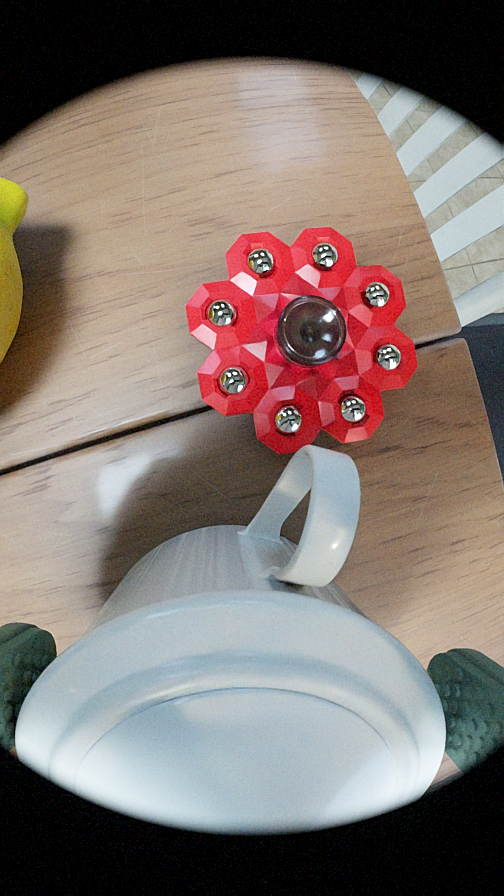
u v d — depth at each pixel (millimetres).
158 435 122
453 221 272
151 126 118
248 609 60
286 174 124
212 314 109
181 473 123
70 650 58
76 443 120
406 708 61
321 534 56
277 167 123
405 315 130
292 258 115
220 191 122
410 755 59
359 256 127
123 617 60
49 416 118
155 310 120
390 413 130
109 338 119
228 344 113
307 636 60
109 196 118
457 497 134
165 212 120
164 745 52
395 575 132
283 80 123
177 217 120
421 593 133
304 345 110
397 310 118
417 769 60
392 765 59
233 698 55
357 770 55
